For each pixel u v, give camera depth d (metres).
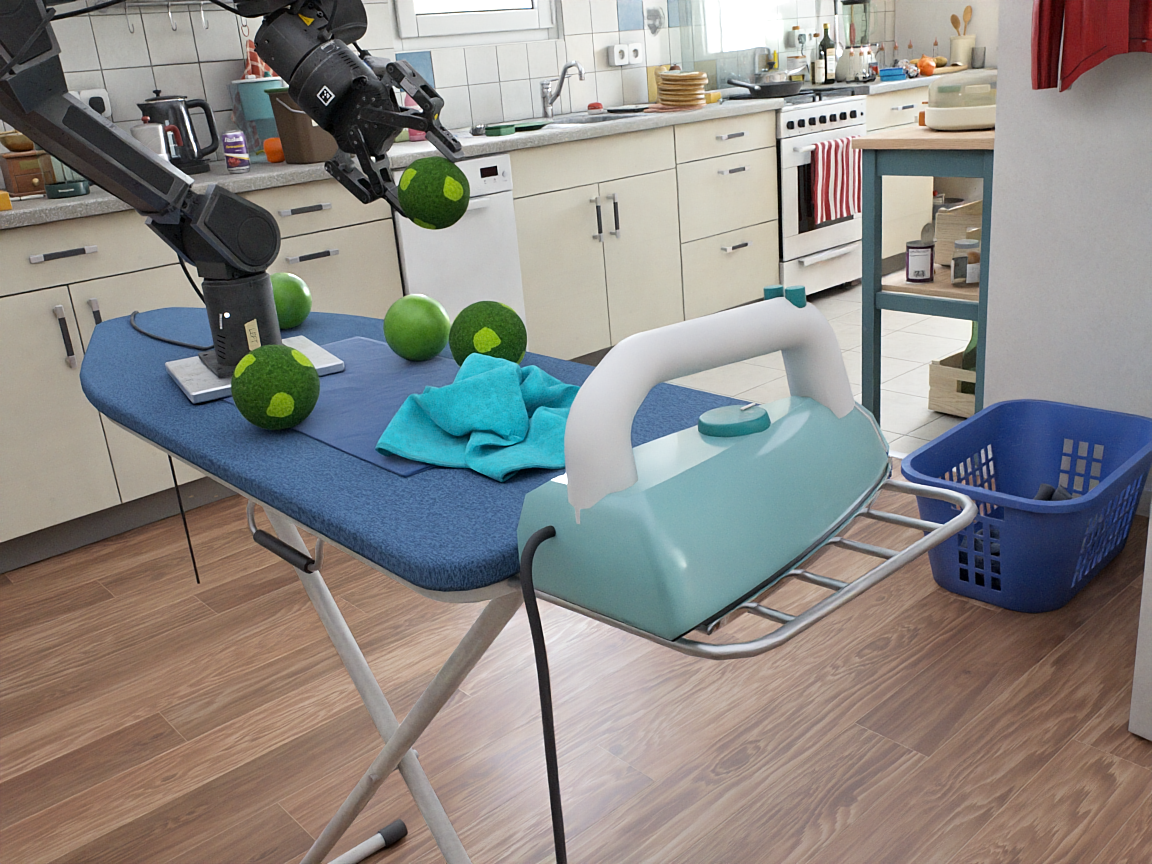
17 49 0.792
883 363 3.797
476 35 4.004
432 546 0.636
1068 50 2.240
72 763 1.924
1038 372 2.590
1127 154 2.297
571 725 1.903
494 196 3.426
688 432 0.611
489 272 3.472
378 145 1.031
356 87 1.012
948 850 1.536
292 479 0.764
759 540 0.559
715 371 3.882
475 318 0.917
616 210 3.773
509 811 1.699
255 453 0.825
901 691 1.914
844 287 4.947
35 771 1.911
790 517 0.582
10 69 0.795
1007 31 2.415
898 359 3.827
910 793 1.657
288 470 0.783
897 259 5.199
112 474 2.814
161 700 2.099
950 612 2.155
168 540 2.847
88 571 2.704
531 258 3.612
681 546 0.519
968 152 2.628
